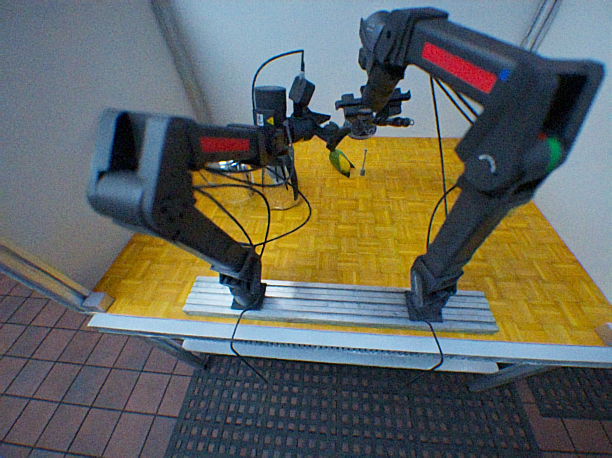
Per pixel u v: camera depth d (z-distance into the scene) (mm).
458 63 273
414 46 326
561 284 591
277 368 1133
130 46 704
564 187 682
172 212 246
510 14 759
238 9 806
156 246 713
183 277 639
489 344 508
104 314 582
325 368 1131
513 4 741
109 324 562
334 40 852
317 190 864
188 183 259
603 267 572
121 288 622
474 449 918
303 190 866
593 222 599
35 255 464
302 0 777
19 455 939
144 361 1171
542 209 755
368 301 548
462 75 272
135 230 259
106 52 631
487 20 776
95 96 608
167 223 243
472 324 505
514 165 231
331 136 499
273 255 679
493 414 992
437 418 987
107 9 625
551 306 555
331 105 1023
